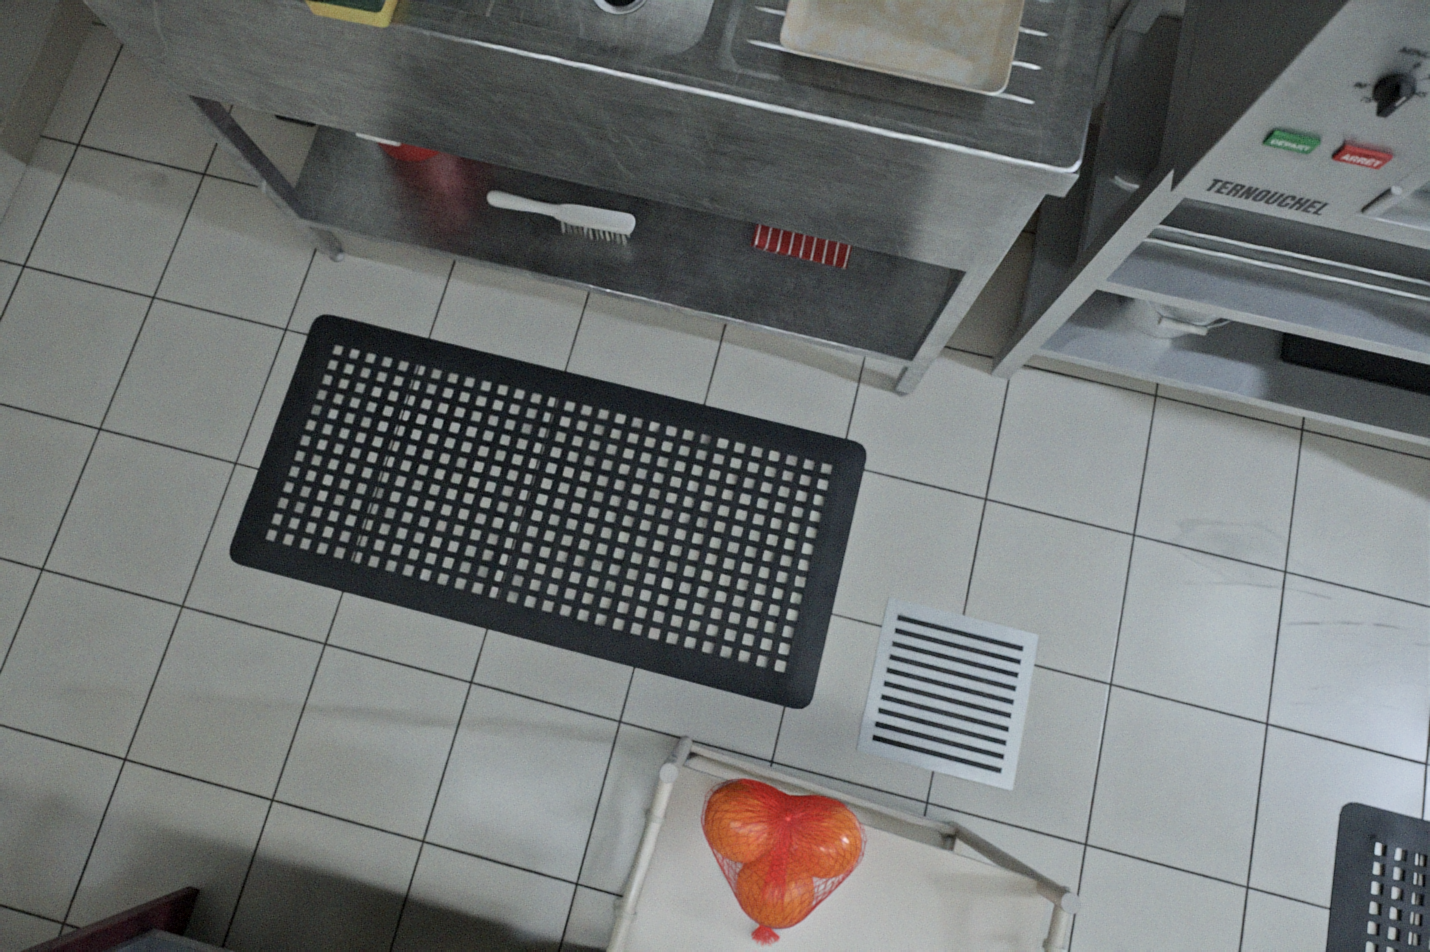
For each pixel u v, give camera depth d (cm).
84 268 197.2
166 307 195.1
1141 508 184.0
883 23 105.5
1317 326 141.3
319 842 171.7
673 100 106.3
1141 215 124.0
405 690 177.5
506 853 171.0
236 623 180.6
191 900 167.7
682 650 177.9
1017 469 186.0
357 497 185.0
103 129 204.4
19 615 181.3
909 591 180.8
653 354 191.9
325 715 176.7
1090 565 181.7
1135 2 148.8
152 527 184.9
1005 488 185.1
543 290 195.2
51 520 185.4
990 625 179.1
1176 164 112.4
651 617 179.3
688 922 121.9
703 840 124.1
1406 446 186.3
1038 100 103.8
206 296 195.6
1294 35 89.0
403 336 192.9
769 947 121.2
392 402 189.2
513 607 179.9
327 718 176.5
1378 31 82.7
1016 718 175.3
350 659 178.9
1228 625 178.9
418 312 194.4
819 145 108.7
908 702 176.0
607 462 187.0
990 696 176.2
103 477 187.2
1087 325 173.5
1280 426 187.5
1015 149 101.7
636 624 179.9
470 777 174.0
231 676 178.4
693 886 122.9
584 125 117.3
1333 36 84.4
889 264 174.3
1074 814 171.6
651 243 175.7
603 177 129.0
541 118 118.2
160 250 198.0
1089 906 168.2
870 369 190.8
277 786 173.9
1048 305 156.8
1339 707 175.4
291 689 177.8
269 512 184.4
